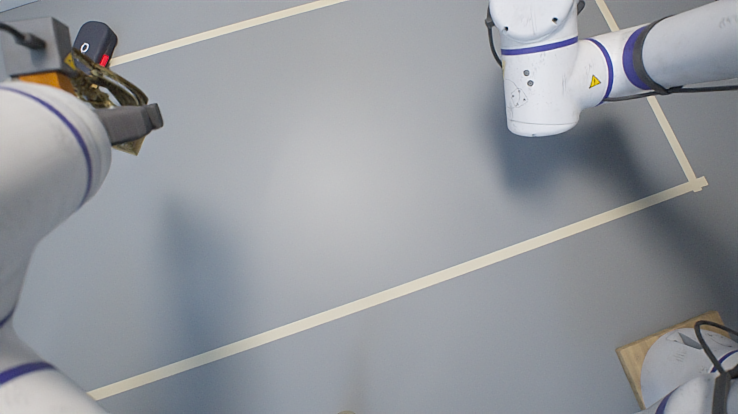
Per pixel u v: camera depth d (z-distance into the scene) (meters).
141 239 0.730
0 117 0.203
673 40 0.432
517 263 0.718
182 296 0.706
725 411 0.322
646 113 0.790
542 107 0.530
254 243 0.728
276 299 0.704
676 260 0.718
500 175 0.759
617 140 0.776
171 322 0.695
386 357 0.680
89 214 0.742
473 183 0.755
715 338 0.617
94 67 0.379
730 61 0.381
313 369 0.676
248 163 0.766
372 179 0.757
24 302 0.703
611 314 0.696
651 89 0.512
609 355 0.679
